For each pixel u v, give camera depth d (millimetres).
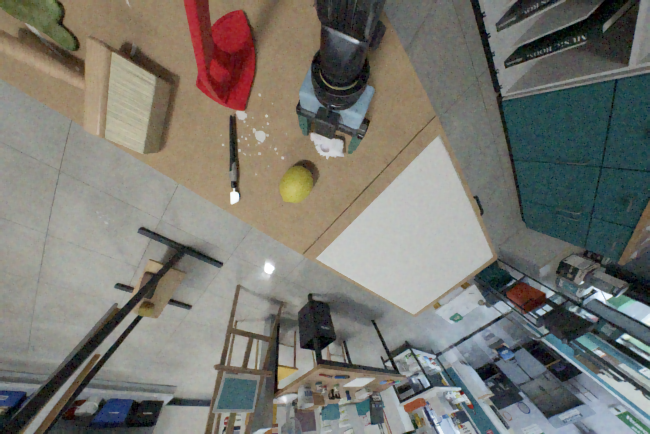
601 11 629
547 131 989
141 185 995
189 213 1143
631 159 787
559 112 873
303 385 1227
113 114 240
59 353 1603
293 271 1606
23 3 191
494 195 1609
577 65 762
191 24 165
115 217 1057
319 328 1592
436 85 1019
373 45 185
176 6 225
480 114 1165
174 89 272
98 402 1903
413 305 816
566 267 1681
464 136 1231
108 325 683
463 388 4369
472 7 845
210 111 298
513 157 1312
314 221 461
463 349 4346
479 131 1232
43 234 1016
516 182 1557
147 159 315
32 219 960
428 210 518
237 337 2007
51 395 482
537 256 1757
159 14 226
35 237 1014
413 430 3918
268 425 1118
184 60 256
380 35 181
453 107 1107
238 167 356
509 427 4979
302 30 265
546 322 1501
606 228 1149
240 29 247
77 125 794
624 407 4166
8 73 221
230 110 303
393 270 637
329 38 127
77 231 1051
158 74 258
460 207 538
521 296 1706
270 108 314
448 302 1591
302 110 226
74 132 805
